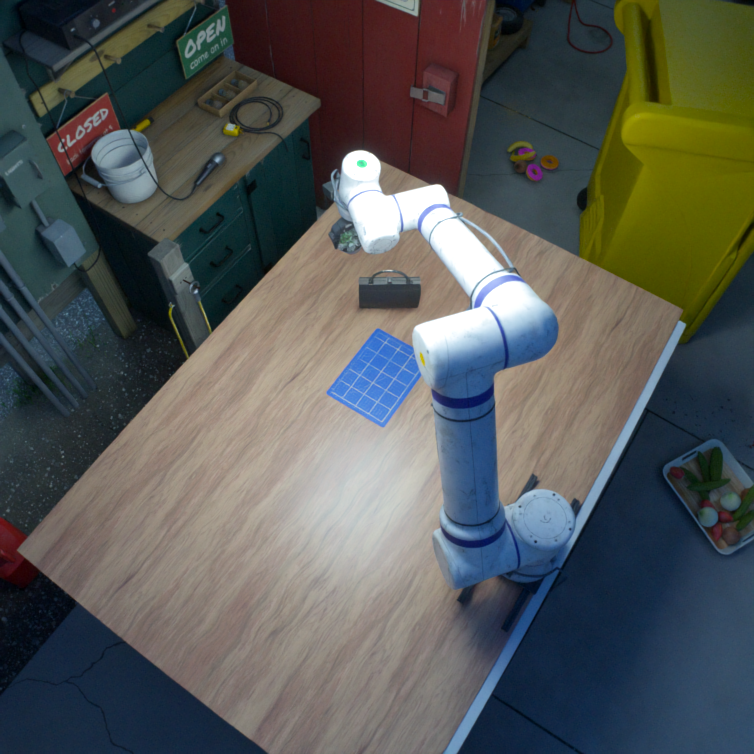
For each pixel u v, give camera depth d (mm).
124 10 2060
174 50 2670
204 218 2630
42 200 2368
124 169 2340
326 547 1919
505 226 2502
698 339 3303
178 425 2097
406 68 2581
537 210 3696
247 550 1911
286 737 1677
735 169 2330
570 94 4183
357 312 2308
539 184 3793
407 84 2641
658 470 2966
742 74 2307
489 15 2251
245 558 1900
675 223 2638
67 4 1962
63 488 2900
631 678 2544
